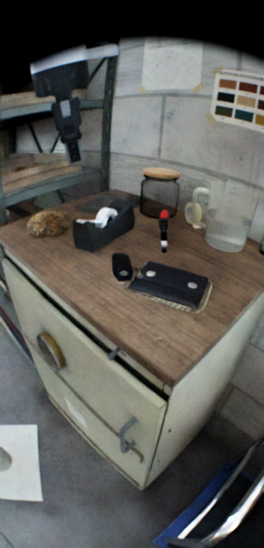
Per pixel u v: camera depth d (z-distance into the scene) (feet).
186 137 1.872
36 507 2.820
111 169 2.661
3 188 1.998
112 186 2.798
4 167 2.824
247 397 2.977
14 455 3.358
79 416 2.761
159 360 1.046
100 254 1.608
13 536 2.316
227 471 3.008
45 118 2.841
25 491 2.946
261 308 2.066
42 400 4.254
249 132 1.490
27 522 2.583
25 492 2.933
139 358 1.074
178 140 1.940
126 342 1.102
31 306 1.949
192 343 1.124
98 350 1.449
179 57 1.306
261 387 2.743
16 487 2.956
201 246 1.788
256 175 1.683
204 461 3.690
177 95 1.636
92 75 1.905
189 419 2.115
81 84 0.665
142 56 1.474
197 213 1.962
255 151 1.563
